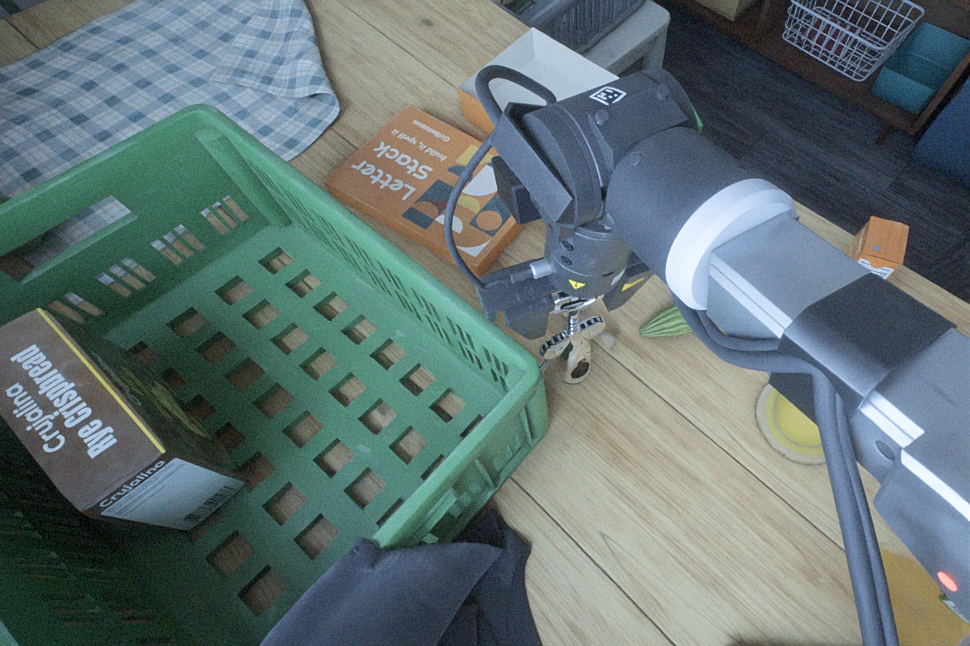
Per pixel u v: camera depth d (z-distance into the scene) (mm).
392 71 816
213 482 501
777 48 1767
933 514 160
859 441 183
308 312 624
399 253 479
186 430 505
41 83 773
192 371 591
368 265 568
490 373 551
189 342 605
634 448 576
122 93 772
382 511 533
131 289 598
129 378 501
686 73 1897
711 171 226
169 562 513
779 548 539
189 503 495
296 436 575
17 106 754
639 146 245
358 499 549
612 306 487
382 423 582
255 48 818
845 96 1689
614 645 500
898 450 168
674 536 540
